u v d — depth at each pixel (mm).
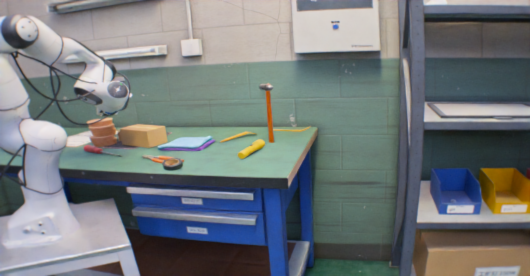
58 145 898
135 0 1722
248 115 1799
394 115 1655
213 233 1211
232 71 1753
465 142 1619
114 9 1786
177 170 1167
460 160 1646
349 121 1706
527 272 1306
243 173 1114
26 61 1992
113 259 931
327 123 1730
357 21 1478
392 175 1735
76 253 888
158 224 1250
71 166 1249
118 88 1194
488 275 1334
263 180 1076
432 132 1639
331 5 1480
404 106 1579
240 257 1673
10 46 828
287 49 1671
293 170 1153
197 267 1598
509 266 1310
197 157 1307
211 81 1788
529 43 1438
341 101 1688
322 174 1806
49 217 943
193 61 1779
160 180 1151
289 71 1698
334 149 1758
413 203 1268
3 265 816
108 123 1521
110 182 1250
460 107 1359
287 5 1614
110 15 1800
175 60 1796
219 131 1723
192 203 1191
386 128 1679
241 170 1143
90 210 1168
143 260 1659
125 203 2113
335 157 1768
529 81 1482
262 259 1650
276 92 1738
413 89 1162
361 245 1873
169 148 1409
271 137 1457
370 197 1788
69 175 1231
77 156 1383
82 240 960
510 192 1456
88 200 2174
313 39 1536
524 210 1249
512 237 1370
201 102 1830
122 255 938
